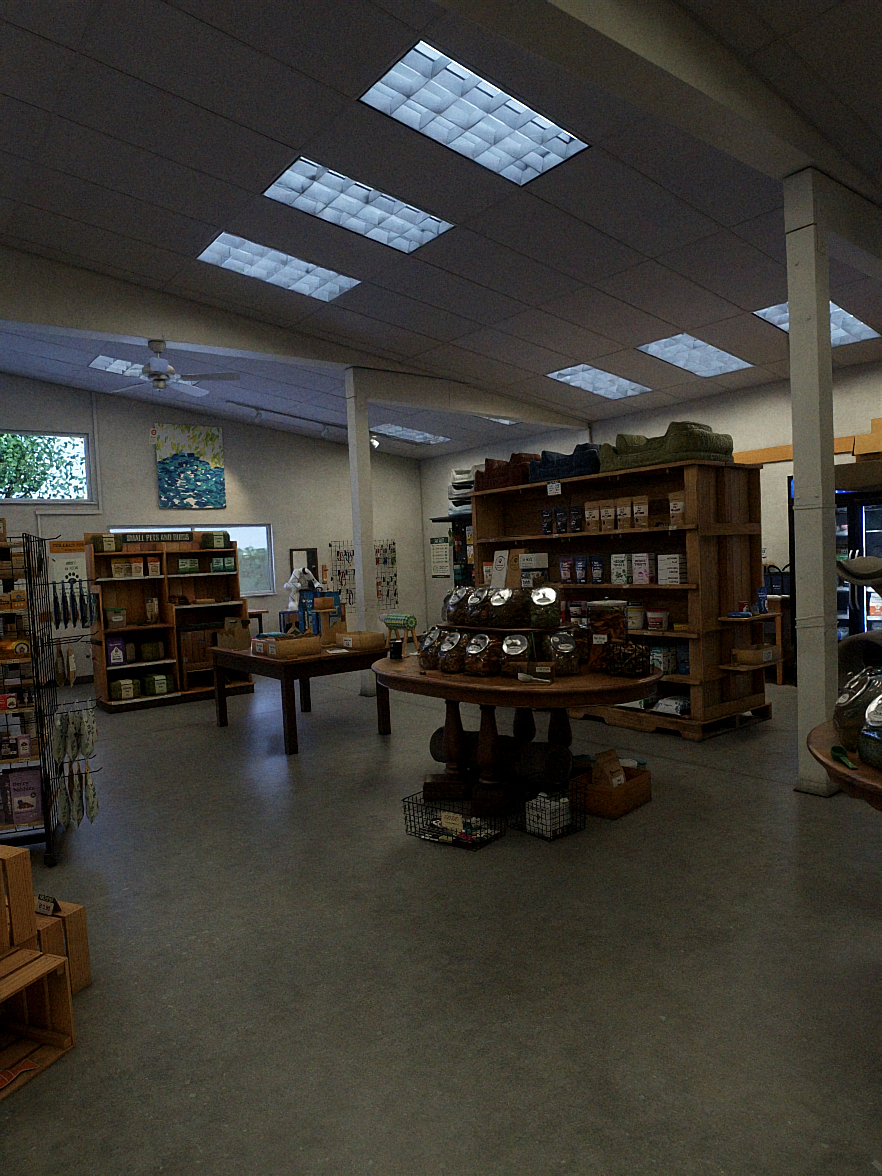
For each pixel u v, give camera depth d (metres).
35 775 3.648
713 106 3.388
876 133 3.897
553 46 2.938
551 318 6.631
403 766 5.179
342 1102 1.953
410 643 12.769
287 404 9.928
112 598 8.066
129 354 8.233
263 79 3.790
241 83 3.827
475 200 4.816
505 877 3.310
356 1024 2.291
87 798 3.720
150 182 4.795
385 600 12.602
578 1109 1.889
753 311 6.203
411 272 5.895
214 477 10.751
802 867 3.252
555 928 2.834
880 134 3.903
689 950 2.627
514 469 6.868
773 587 7.758
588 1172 1.688
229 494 10.928
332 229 5.291
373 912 3.033
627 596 6.430
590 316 6.537
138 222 5.323
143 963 2.699
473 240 5.335
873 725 2.108
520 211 4.915
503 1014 2.309
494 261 5.634
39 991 2.250
